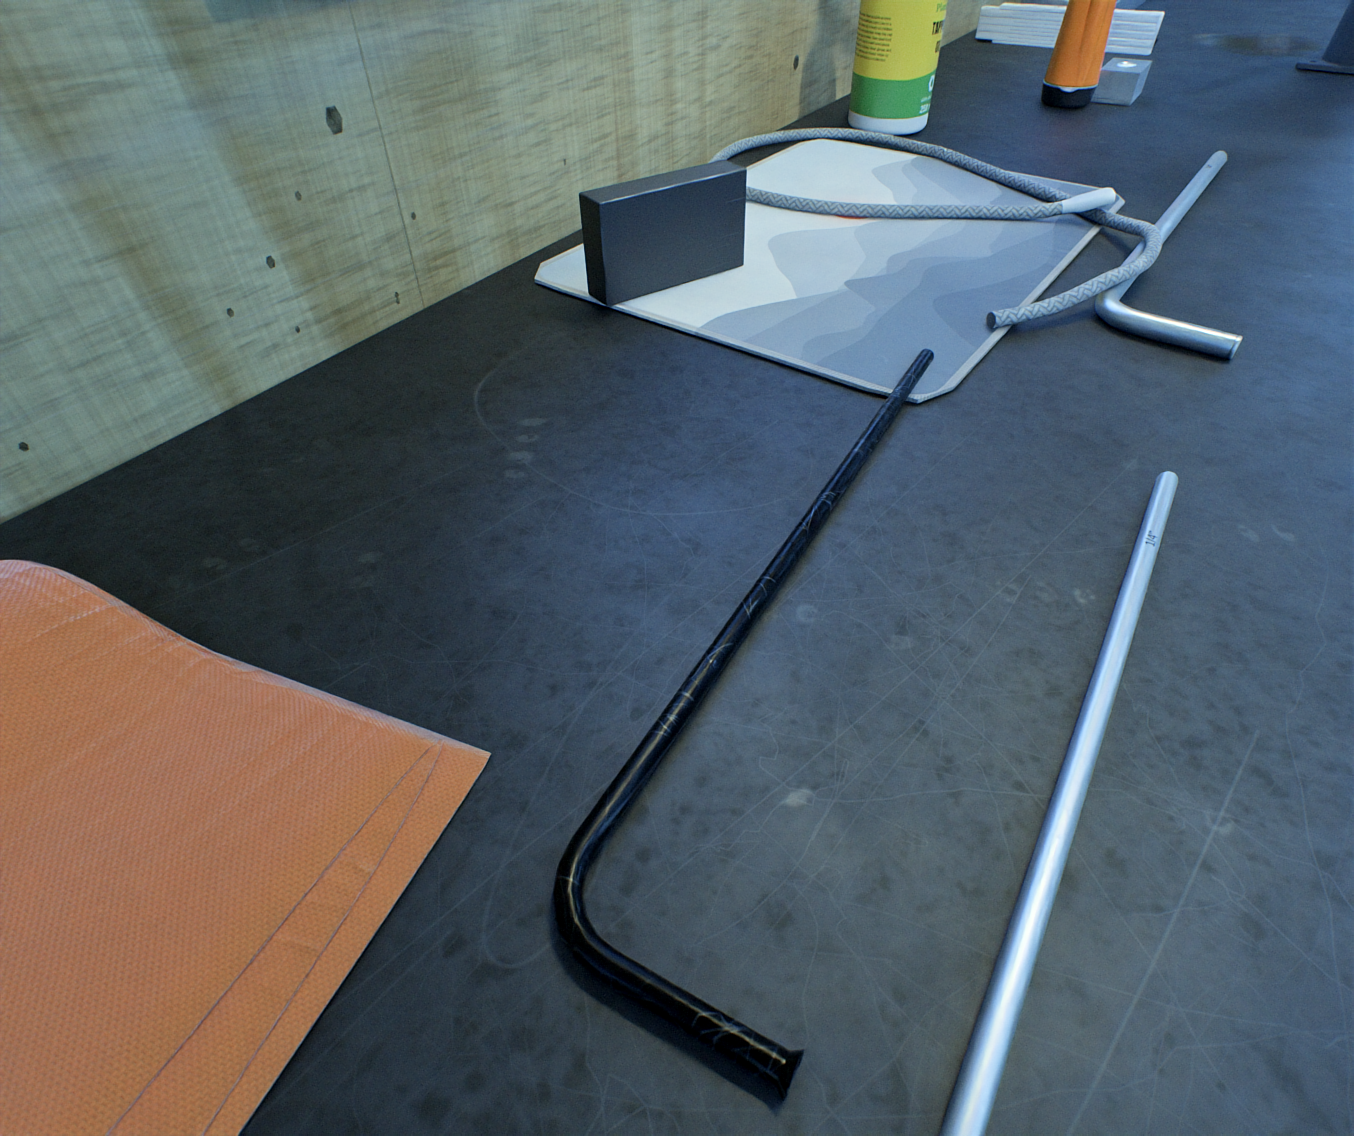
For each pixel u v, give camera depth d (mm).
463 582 233
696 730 194
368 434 291
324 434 291
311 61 298
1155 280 386
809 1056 142
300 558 241
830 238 421
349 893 161
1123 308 342
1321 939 156
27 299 251
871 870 168
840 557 240
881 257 402
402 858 168
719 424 294
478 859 170
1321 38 801
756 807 179
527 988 151
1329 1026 145
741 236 382
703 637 217
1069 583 231
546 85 399
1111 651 203
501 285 386
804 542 237
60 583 204
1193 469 272
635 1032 145
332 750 185
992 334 340
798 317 352
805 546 238
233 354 312
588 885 166
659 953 155
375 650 214
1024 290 372
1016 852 170
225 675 202
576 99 420
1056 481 267
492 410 302
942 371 317
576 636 217
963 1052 142
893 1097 137
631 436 288
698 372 322
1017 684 204
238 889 159
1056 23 788
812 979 152
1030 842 172
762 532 249
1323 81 673
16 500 267
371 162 333
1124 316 341
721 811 178
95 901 157
